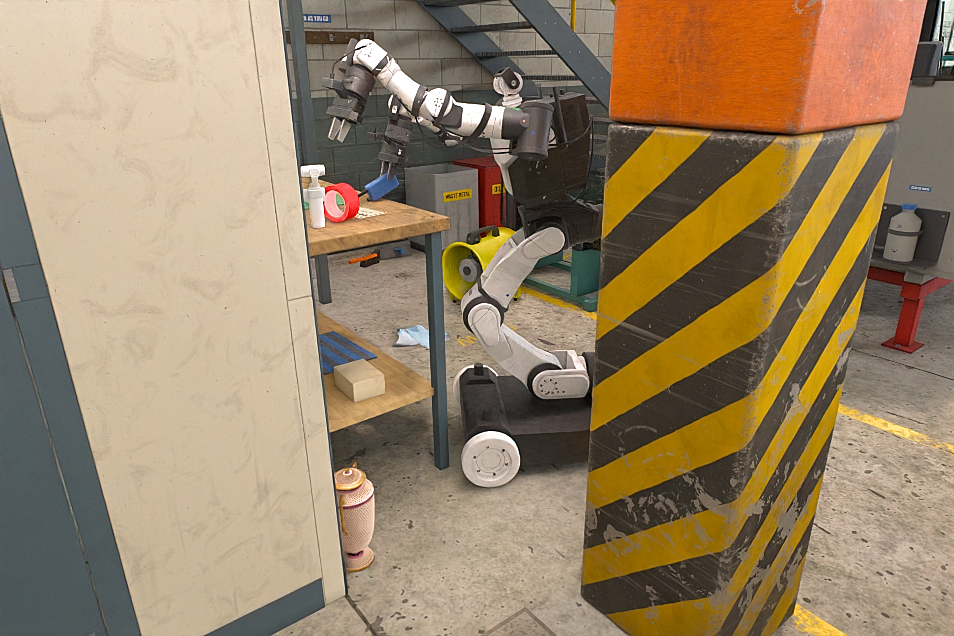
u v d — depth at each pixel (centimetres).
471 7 515.2
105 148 114.9
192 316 132.5
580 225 215.6
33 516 124.9
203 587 151.9
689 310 126.9
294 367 150.1
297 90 354.8
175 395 135.0
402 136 222.8
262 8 124.0
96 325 122.1
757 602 151.3
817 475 151.6
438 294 210.5
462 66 525.6
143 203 121.1
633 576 158.3
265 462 152.5
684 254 124.8
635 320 138.5
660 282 130.9
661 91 120.4
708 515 135.2
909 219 299.8
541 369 233.2
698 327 126.2
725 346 122.3
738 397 122.7
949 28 1070.7
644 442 144.8
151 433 134.2
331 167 481.8
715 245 119.0
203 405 139.3
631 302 138.2
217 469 145.6
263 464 152.4
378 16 470.8
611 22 610.7
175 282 128.6
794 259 114.0
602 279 143.4
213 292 133.7
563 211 213.3
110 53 111.3
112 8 109.7
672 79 118.0
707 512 135.2
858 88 110.5
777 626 164.9
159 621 147.5
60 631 134.4
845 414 266.8
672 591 148.9
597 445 157.5
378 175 507.3
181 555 146.2
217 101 123.8
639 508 151.1
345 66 188.2
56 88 108.1
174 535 143.8
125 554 138.2
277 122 131.8
